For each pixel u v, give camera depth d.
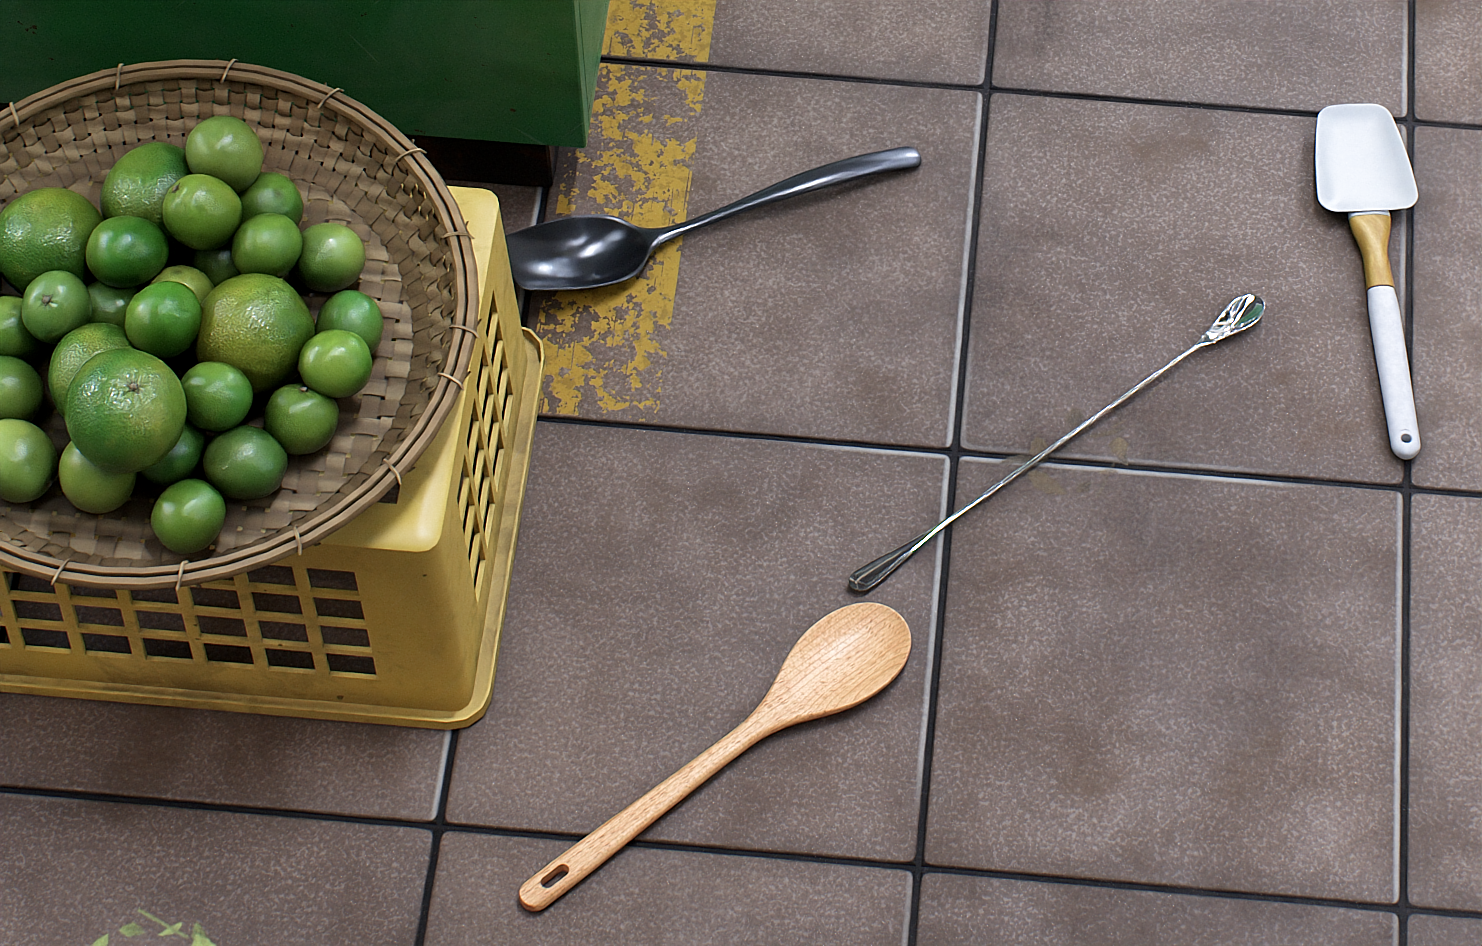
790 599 2.561
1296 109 2.797
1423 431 2.641
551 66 2.600
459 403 2.414
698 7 2.845
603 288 2.702
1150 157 2.771
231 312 2.360
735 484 2.611
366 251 2.476
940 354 2.673
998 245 2.726
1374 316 2.678
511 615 2.552
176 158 2.438
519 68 2.605
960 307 2.696
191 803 2.474
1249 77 2.813
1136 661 2.537
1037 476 2.613
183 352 2.430
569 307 2.692
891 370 2.666
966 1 2.852
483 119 2.655
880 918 2.430
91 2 2.588
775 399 2.651
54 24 2.612
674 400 2.650
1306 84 2.810
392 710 2.508
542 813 2.470
